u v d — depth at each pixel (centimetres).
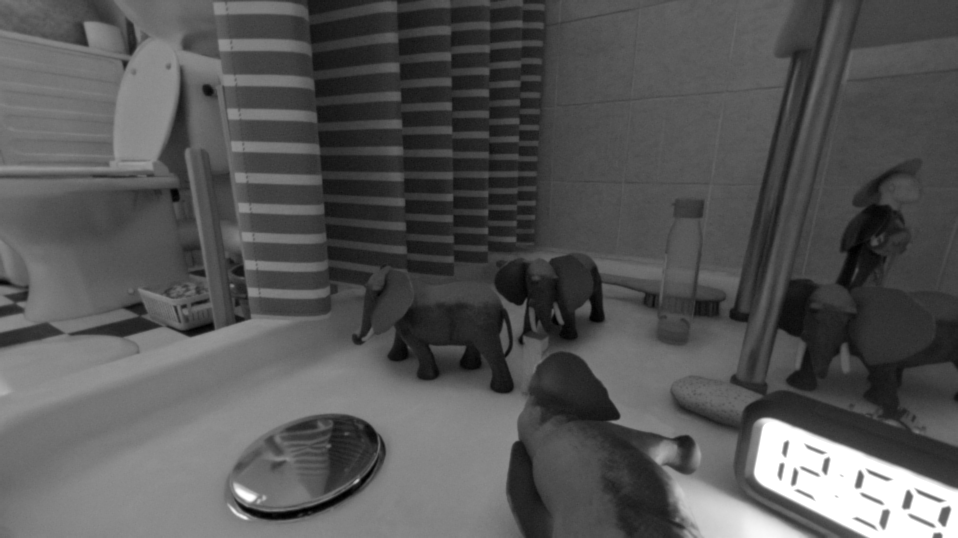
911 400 41.7
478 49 60.7
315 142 41.1
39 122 145.7
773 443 27.6
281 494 28.1
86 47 152.8
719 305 68.7
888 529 24.1
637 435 24.3
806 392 42.9
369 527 26.6
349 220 54.1
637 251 81.7
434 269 61.0
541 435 25.0
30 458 30.8
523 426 25.9
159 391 37.8
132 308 130.4
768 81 65.7
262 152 40.5
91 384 35.2
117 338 47.8
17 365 39.8
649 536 16.4
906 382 45.2
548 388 27.3
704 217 74.3
